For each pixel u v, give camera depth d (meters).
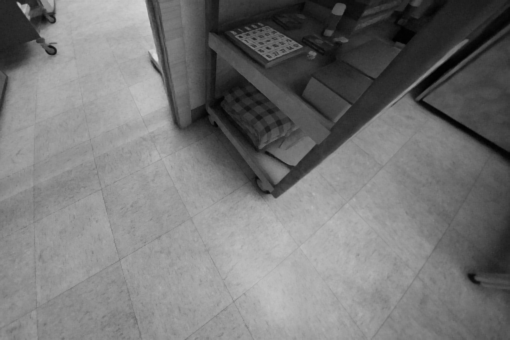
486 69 0.755
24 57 1.496
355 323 0.501
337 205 0.717
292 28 0.613
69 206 0.742
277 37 0.551
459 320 0.485
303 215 0.702
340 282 0.565
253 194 0.762
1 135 0.981
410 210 0.688
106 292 0.569
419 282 0.549
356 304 0.528
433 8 1.028
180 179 0.811
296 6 0.693
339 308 0.525
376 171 0.797
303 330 0.500
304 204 0.727
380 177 0.779
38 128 1.006
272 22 0.654
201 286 0.577
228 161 0.859
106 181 0.810
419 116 0.988
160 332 0.509
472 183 0.739
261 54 0.494
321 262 0.603
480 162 0.798
